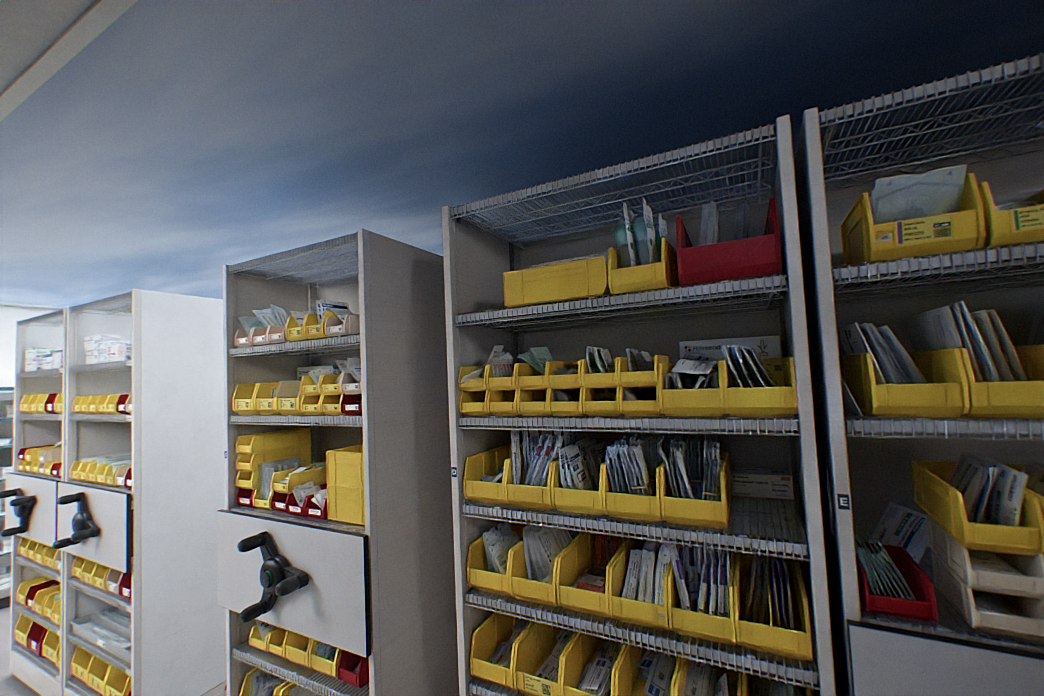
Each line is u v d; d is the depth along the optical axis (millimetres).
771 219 988
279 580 1530
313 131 1625
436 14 1126
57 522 2538
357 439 2110
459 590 1277
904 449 1176
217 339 2571
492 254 1578
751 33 1240
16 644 2900
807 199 959
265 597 1585
